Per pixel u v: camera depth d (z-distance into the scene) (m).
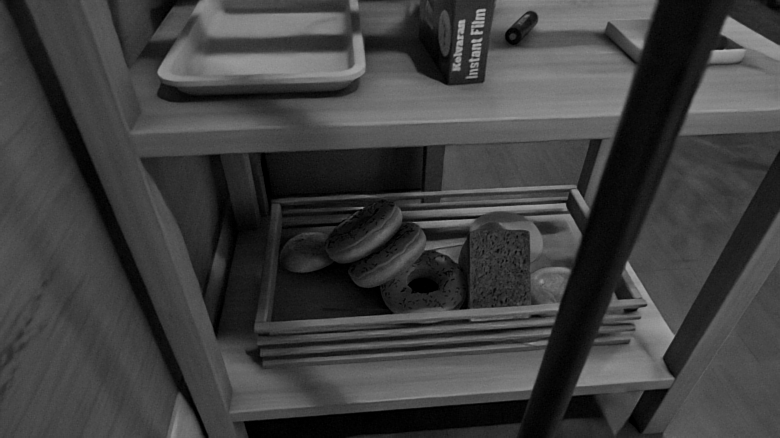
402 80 0.391
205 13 0.459
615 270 0.233
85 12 0.282
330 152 0.877
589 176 0.757
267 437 0.645
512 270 0.605
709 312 0.514
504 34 0.464
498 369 0.583
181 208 0.577
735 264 0.475
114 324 0.404
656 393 0.613
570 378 0.286
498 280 0.605
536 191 0.725
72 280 0.347
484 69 0.381
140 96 0.367
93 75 0.304
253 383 0.567
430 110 0.355
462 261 0.639
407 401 0.557
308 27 0.470
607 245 0.225
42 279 0.314
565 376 0.285
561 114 0.352
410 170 0.914
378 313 0.631
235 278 0.686
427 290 0.661
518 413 0.672
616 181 0.207
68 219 0.346
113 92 0.312
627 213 0.212
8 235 0.285
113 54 0.312
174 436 0.502
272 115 0.348
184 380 0.546
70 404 0.337
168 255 0.396
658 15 0.171
